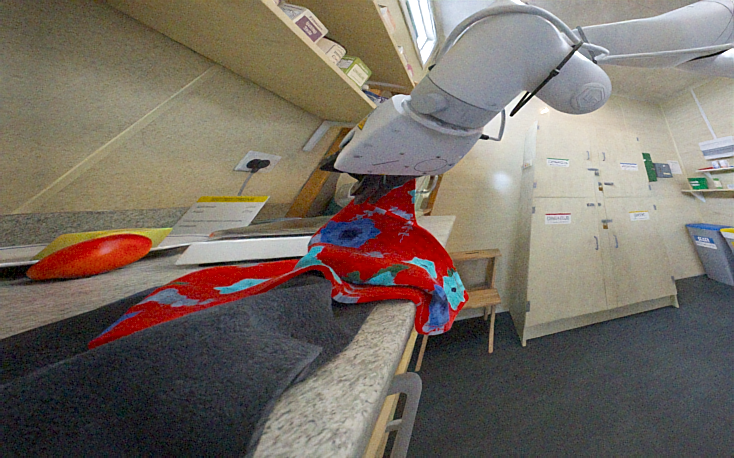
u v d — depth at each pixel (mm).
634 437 700
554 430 720
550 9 1794
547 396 842
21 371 89
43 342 99
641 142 2893
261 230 283
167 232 318
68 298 176
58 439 59
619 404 811
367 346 121
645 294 1464
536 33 142
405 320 149
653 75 2775
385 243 246
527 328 1199
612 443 683
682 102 3165
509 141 2180
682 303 1572
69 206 341
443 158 214
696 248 2208
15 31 274
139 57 374
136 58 371
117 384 67
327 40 544
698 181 2504
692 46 228
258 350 77
